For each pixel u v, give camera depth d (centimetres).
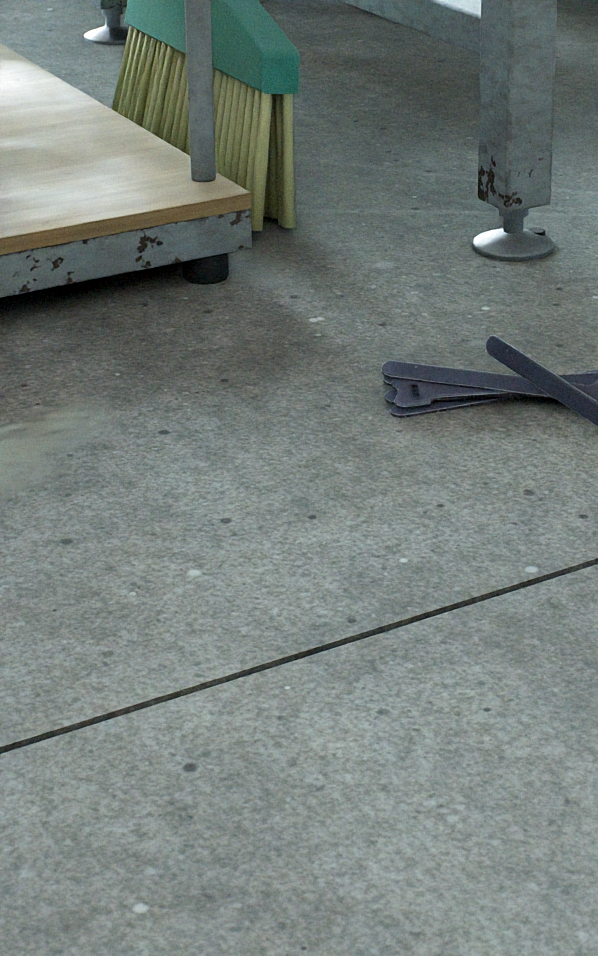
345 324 129.8
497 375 118.3
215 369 122.7
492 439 113.6
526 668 90.8
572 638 93.3
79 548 101.1
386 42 200.9
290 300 133.7
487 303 133.5
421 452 111.9
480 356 124.9
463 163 162.8
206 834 79.1
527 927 74.0
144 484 107.9
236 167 146.9
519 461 110.9
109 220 130.7
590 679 90.0
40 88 160.5
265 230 147.0
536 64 137.5
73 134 148.5
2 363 123.3
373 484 108.1
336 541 102.0
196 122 136.4
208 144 137.1
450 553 100.9
